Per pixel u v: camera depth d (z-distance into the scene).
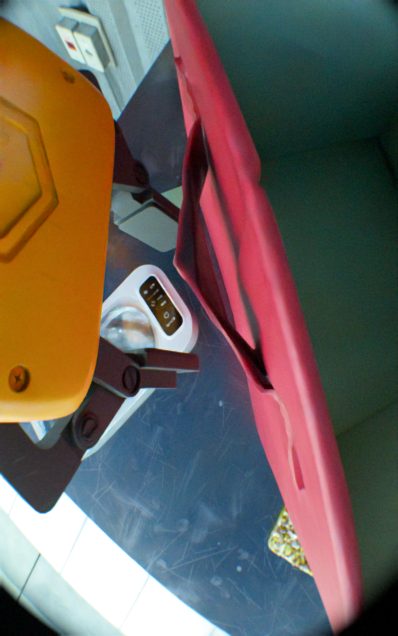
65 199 0.079
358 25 0.184
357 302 0.296
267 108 0.242
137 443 0.333
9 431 0.075
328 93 0.247
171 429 0.331
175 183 0.376
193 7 0.075
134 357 0.117
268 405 0.145
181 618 0.940
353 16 0.176
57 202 0.078
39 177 0.073
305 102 0.249
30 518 1.048
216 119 0.077
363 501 0.149
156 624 0.943
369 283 0.305
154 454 0.329
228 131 0.069
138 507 0.322
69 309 0.076
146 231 0.153
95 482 0.330
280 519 0.298
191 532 0.312
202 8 0.149
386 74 0.240
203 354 0.340
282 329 0.062
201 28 0.073
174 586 0.304
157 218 0.142
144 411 0.337
